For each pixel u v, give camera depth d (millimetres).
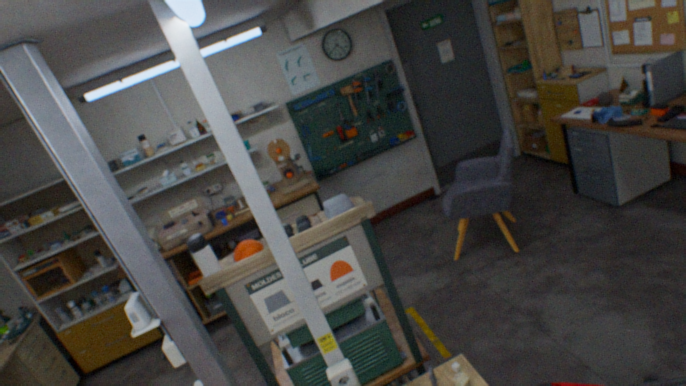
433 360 2717
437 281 3430
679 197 3296
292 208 3765
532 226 3644
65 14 1009
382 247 4232
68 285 3748
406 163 4679
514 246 3409
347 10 2175
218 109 1145
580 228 3388
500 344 2642
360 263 1618
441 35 4528
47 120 1137
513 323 2756
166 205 4118
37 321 3672
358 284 1638
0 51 1072
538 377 2347
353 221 1559
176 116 3940
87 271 3961
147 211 4085
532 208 3897
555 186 4101
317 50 4125
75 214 3914
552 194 3991
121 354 3995
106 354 3957
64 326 3835
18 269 3663
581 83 3747
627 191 3424
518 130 4848
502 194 3214
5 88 1737
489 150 5039
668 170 3484
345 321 1718
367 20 4178
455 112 4799
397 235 4342
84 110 3731
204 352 1427
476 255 3557
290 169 3935
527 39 4056
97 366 3963
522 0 3942
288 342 1700
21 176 3731
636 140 3316
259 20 2918
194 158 4077
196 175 3908
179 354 1405
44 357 3583
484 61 4735
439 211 4483
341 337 1724
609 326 2478
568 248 3223
